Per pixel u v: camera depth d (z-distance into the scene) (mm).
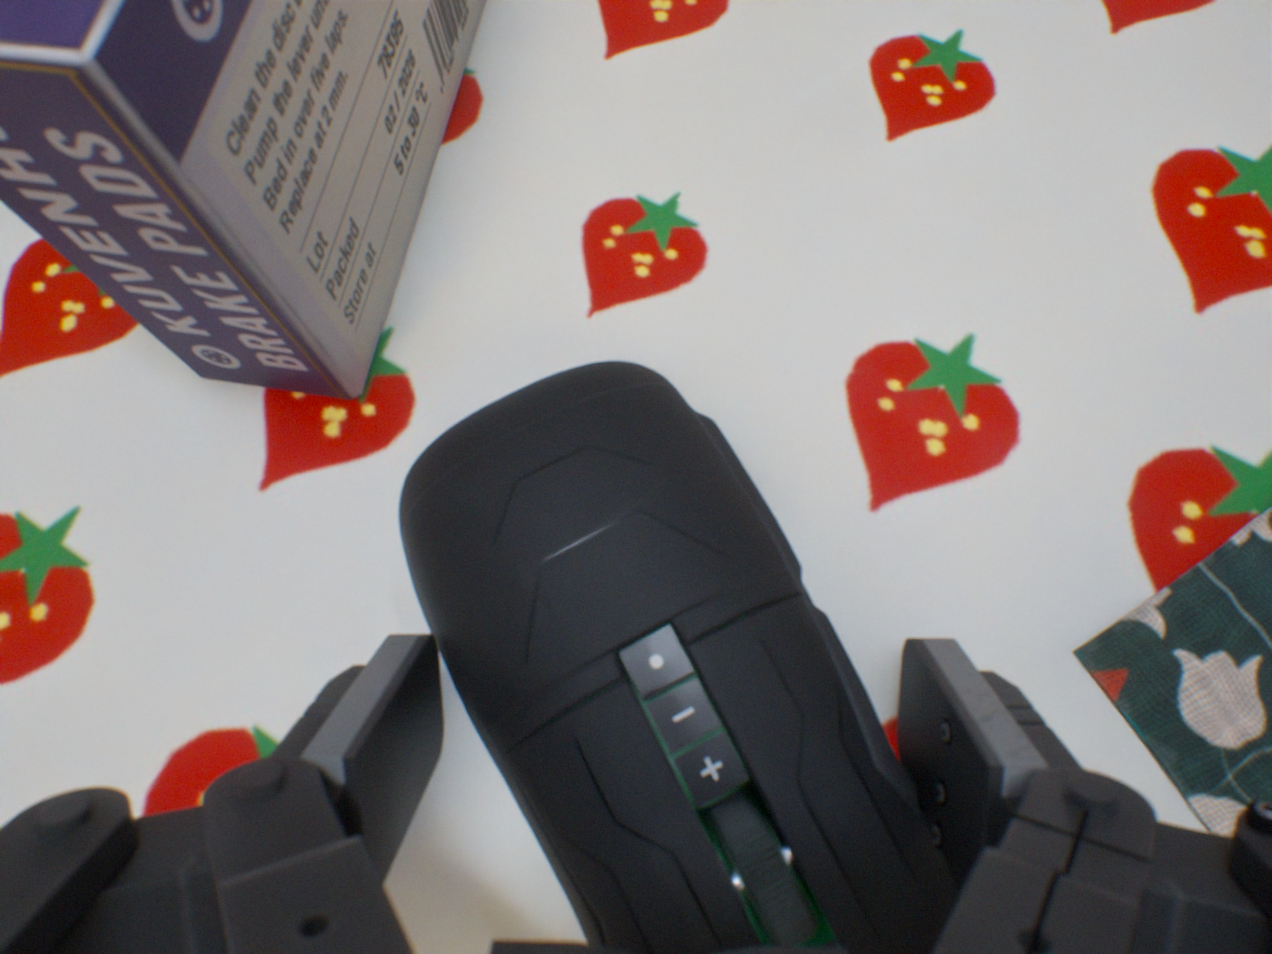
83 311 182
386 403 170
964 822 108
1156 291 170
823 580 153
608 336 173
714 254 178
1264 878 82
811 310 173
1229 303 168
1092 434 160
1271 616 146
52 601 160
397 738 118
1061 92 188
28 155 110
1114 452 159
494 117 194
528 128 193
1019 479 158
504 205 186
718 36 199
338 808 101
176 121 106
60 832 88
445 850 141
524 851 140
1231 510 154
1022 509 156
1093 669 144
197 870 90
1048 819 88
